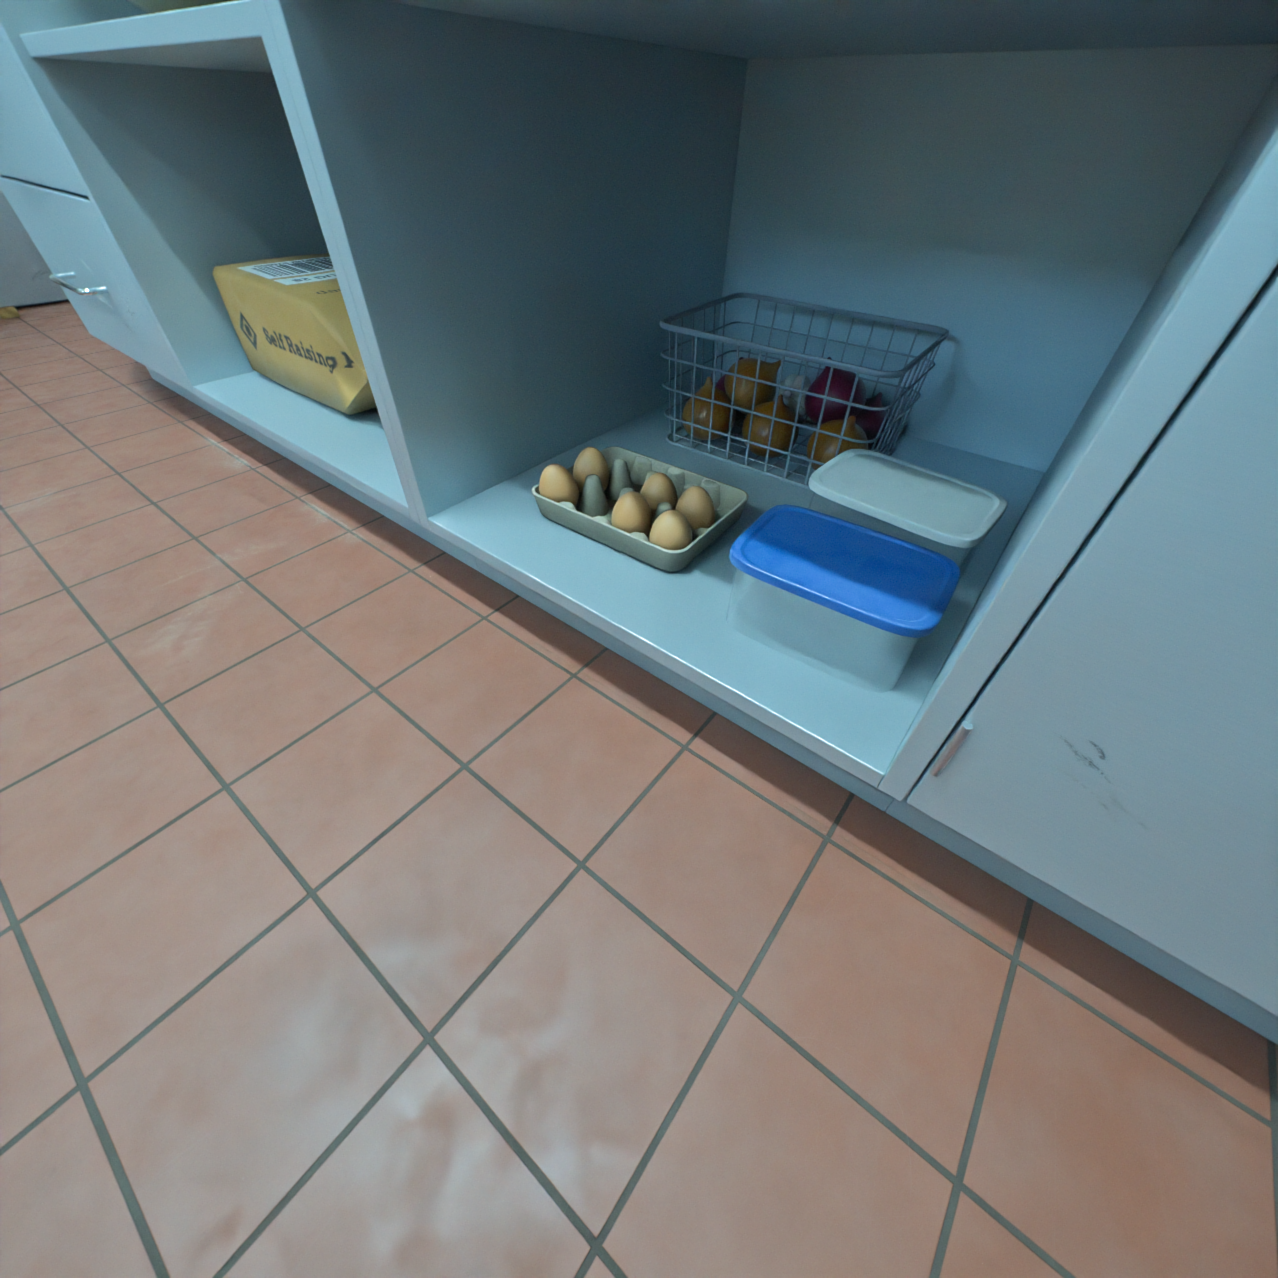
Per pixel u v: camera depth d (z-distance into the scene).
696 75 0.629
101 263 0.831
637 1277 0.289
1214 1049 0.367
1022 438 0.714
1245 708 0.228
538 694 0.579
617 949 0.403
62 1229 0.298
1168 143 0.518
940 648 0.473
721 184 0.744
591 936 0.409
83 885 0.428
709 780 0.508
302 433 0.758
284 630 0.642
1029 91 0.554
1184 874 0.283
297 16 0.356
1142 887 0.302
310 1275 0.288
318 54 0.371
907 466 0.561
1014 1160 0.325
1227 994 0.372
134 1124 0.329
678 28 0.466
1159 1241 0.303
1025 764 0.306
